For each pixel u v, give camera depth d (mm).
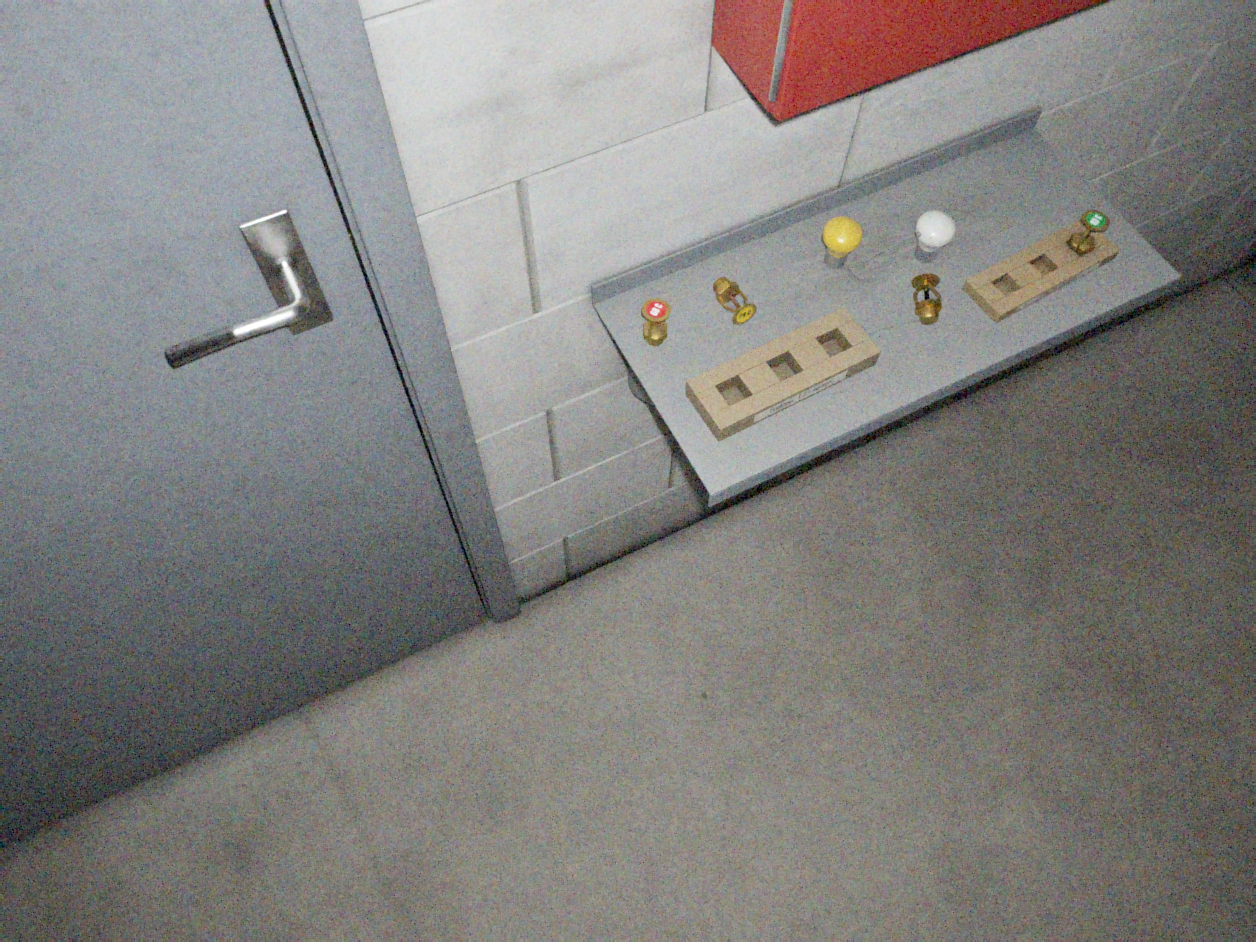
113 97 661
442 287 973
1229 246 2017
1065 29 1117
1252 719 1687
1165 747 1663
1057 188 1199
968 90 1125
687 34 855
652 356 1074
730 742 1662
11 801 1450
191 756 1630
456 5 726
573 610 1774
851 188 1163
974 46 866
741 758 1649
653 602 1783
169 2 628
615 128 907
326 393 1024
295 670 1547
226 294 849
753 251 1147
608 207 993
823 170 1118
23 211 698
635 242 1061
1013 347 1083
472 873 1560
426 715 1681
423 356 1025
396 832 1589
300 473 1119
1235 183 1748
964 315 1104
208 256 807
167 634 1271
